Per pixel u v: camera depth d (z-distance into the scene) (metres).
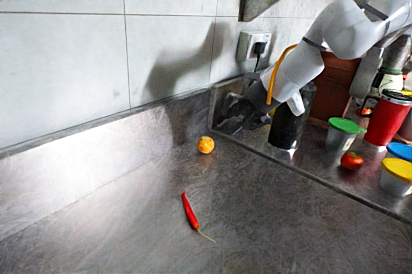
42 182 0.440
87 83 0.470
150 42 0.551
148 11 0.518
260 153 0.755
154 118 0.607
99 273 0.389
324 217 0.542
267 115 0.606
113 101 0.531
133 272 0.395
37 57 0.390
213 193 0.572
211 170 0.647
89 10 0.425
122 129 0.540
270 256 0.445
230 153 0.727
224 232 0.480
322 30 0.441
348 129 0.737
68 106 0.458
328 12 0.423
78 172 0.492
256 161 0.704
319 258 0.452
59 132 0.462
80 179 0.502
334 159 0.757
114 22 0.468
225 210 0.530
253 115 0.585
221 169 0.655
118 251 0.424
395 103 0.751
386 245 0.492
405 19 0.421
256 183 0.619
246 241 0.467
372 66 0.810
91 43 0.449
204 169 0.648
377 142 0.821
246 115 0.598
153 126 0.615
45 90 0.417
